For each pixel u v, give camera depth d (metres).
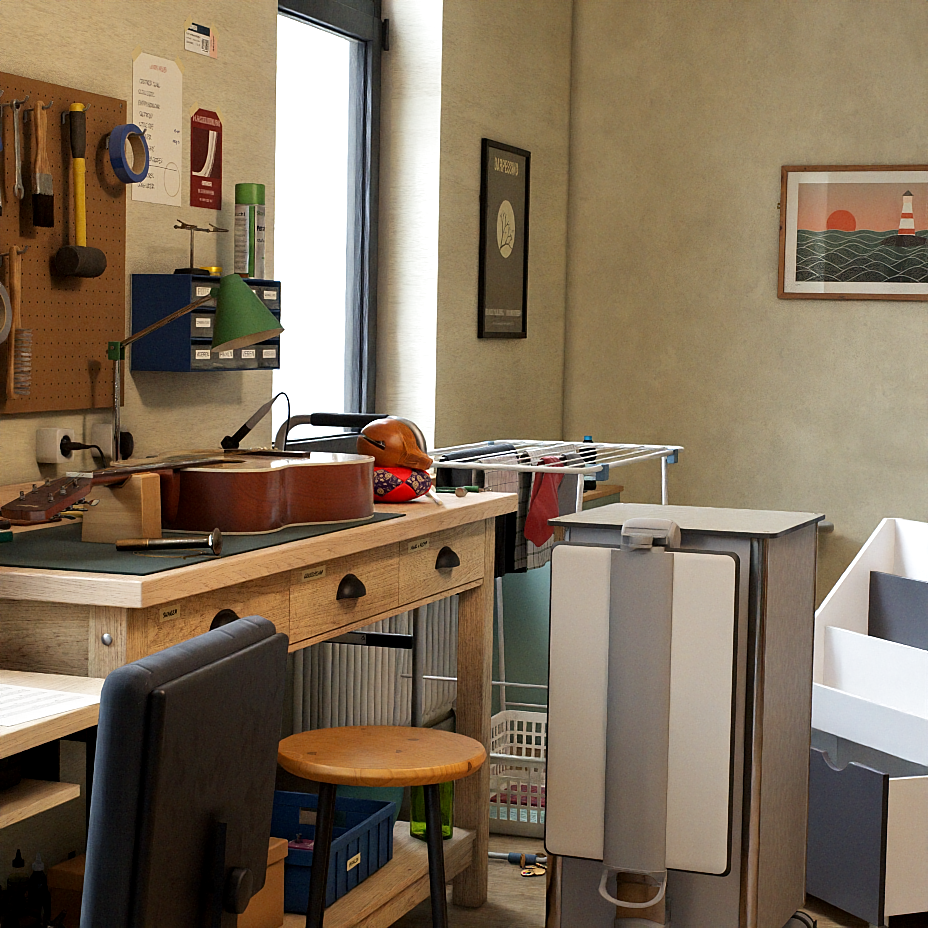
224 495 3.212
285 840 3.478
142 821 1.824
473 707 4.179
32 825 3.707
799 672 3.844
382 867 3.879
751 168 6.631
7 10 3.512
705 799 3.497
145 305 3.959
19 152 3.456
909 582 4.507
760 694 3.548
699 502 6.758
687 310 6.732
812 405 6.611
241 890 1.988
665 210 6.737
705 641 3.480
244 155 4.436
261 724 2.104
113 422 3.754
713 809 3.492
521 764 4.778
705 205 6.690
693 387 6.741
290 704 4.802
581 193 6.831
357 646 4.868
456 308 5.809
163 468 3.152
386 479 3.870
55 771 2.591
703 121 6.675
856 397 6.561
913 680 4.298
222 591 2.984
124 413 3.971
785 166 6.575
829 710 4.392
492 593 4.202
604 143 6.793
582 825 3.587
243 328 3.593
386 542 3.499
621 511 3.886
